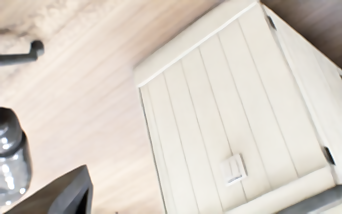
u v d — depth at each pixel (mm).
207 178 1609
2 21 1629
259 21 1650
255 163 1500
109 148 2615
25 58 1695
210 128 1660
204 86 1734
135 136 2560
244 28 1686
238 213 1475
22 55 1696
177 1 1733
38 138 2356
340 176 1345
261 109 1541
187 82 1798
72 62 1902
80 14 1682
